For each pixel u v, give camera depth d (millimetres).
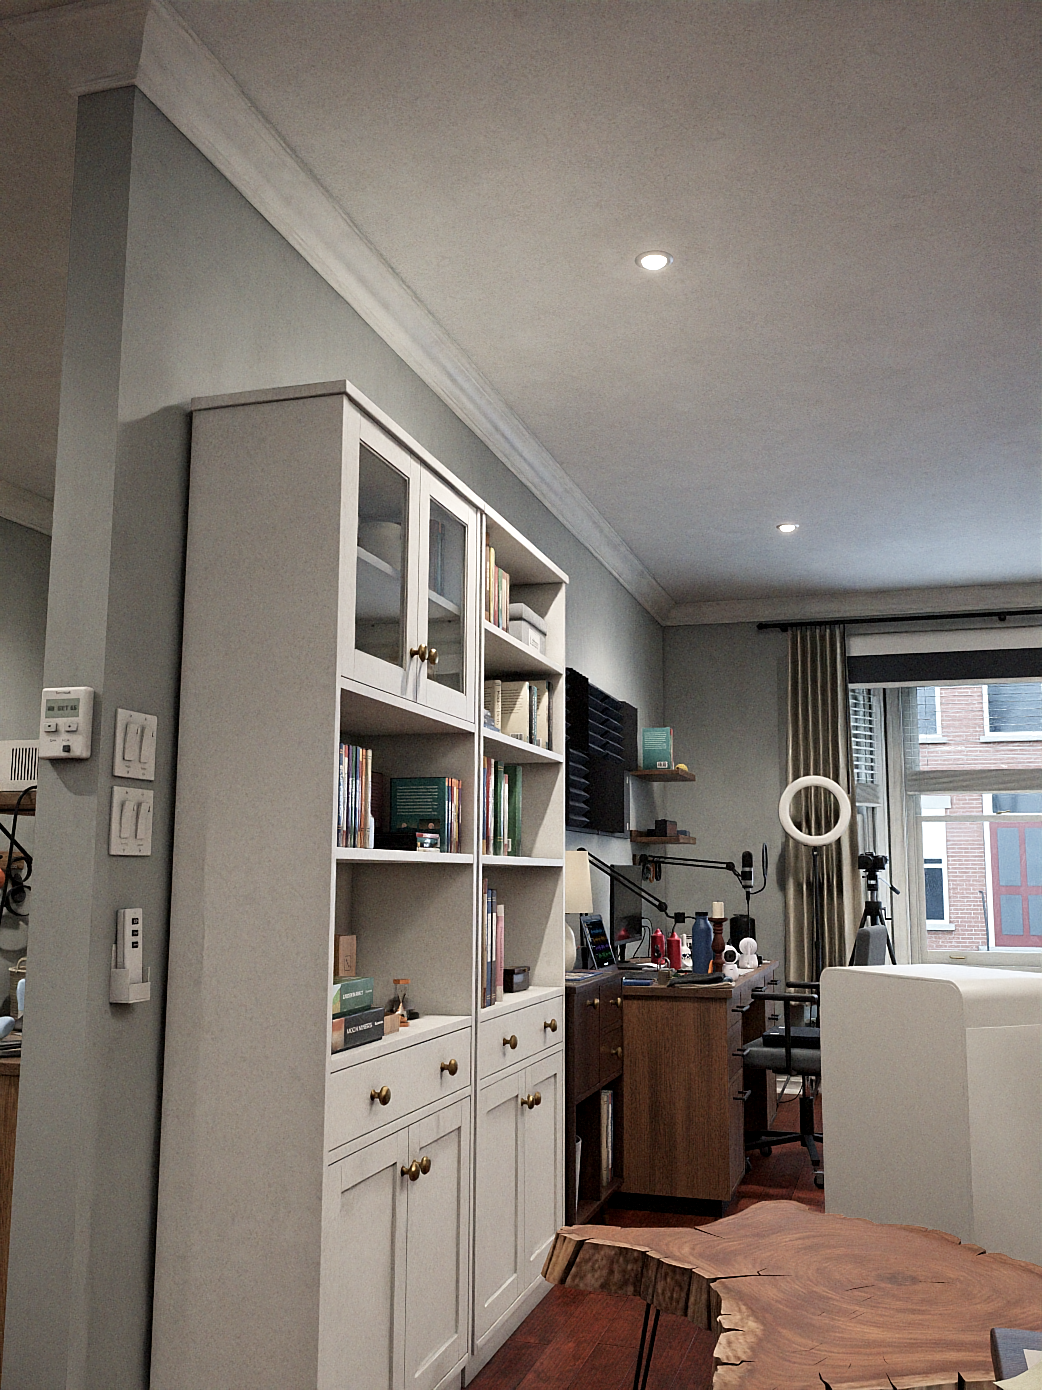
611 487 4889
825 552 5847
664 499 5041
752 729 6837
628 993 4272
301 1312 2051
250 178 2589
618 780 5569
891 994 3086
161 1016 2217
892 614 6699
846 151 2618
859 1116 3164
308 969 2130
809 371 3757
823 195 2787
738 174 2706
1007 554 5863
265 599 2252
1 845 4903
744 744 6839
